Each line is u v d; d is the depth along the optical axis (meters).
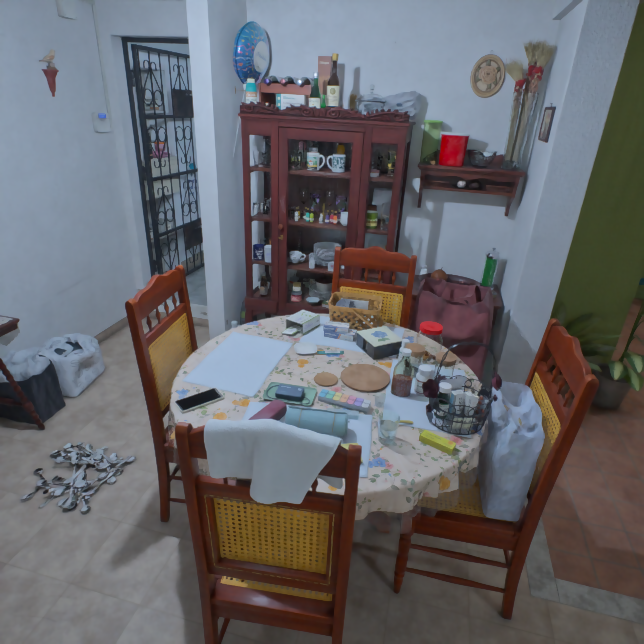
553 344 1.581
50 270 2.952
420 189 2.740
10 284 2.684
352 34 2.629
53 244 2.944
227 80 2.614
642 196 2.732
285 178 2.654
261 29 2.596
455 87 2.611
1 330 2.271
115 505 2.129
